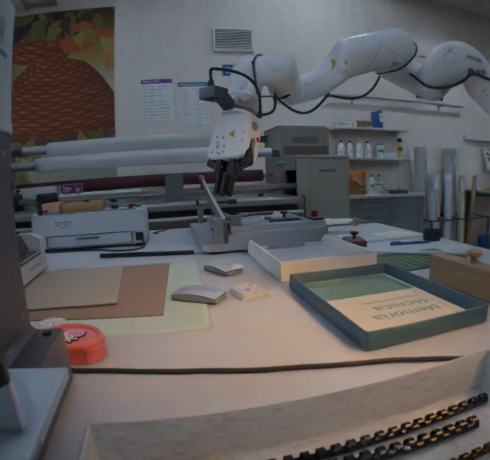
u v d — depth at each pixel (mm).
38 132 3200
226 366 465
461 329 511
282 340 535
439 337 496
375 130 3799
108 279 874
